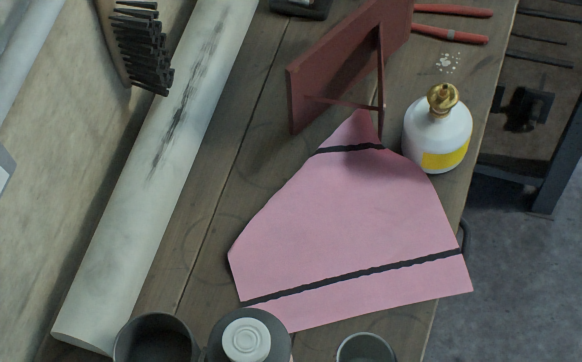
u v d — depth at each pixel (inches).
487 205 77.40
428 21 45.80
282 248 41.29
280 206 41.82
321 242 41.15
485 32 44.94
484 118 42.77
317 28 46.73
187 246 42.25
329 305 39.75
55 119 37.24
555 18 77.02
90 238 43.27
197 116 43.94
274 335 35.42
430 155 40.03
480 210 77.30
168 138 42.86
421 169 41.29
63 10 35.41
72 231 41.95
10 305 37.75
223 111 45.33
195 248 42.13
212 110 45.22
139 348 40.17
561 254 74.39
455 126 39.39
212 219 42.74
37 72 34.71
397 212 41.26
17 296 38.17
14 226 36.23
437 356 72.23
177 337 40.12
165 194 42.28
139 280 41.28
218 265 41.56
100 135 42.14
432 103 38.01
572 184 77.02
